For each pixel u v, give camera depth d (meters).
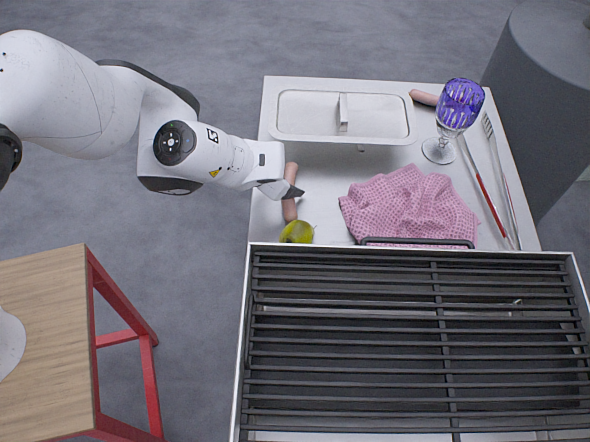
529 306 0.544
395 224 0.871
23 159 1.871
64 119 0.407
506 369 0.500
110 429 0.792
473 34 2.462
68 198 1.763
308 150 0.977
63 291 0.848
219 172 0.663
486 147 1.000
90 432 0.737
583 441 0.455
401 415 0.471
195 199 1.777
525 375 0.536
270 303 0.543
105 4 2.546
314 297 0.717
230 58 2.274
